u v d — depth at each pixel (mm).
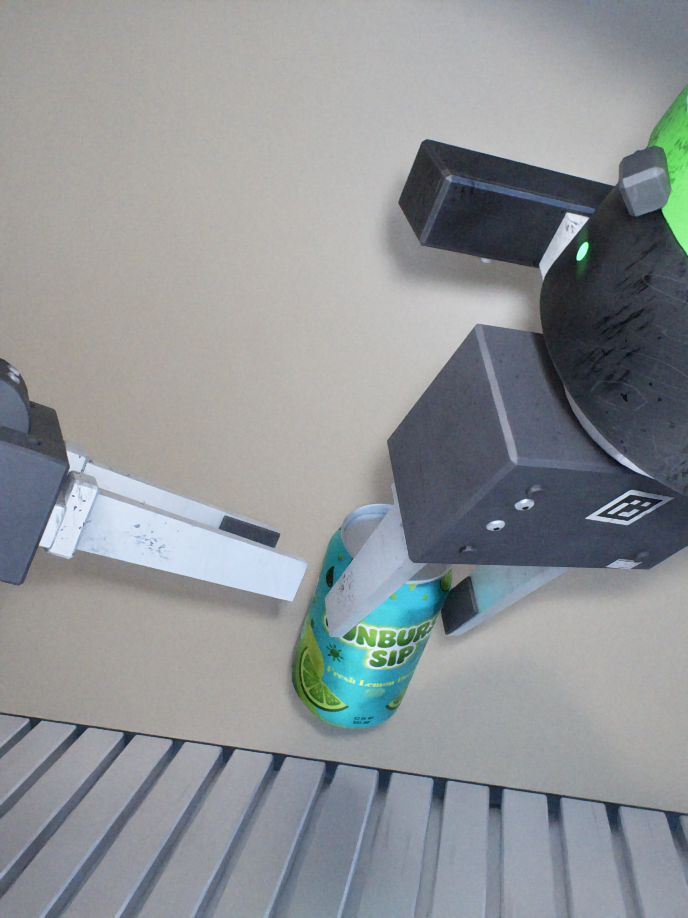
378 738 549
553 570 353
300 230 488
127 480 391
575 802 526
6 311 535
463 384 261
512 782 537
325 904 431
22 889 433
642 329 198
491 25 446
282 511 528
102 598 566
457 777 544
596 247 213
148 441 535
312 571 533
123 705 581
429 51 454
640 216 192
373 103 466
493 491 246
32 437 314
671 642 498
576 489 253
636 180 185
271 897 435
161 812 499
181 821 500
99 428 540
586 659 510
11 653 590
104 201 507
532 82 448
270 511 529
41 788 518
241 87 477
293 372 507
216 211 495
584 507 265
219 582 370
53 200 513
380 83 463
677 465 211
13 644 588
